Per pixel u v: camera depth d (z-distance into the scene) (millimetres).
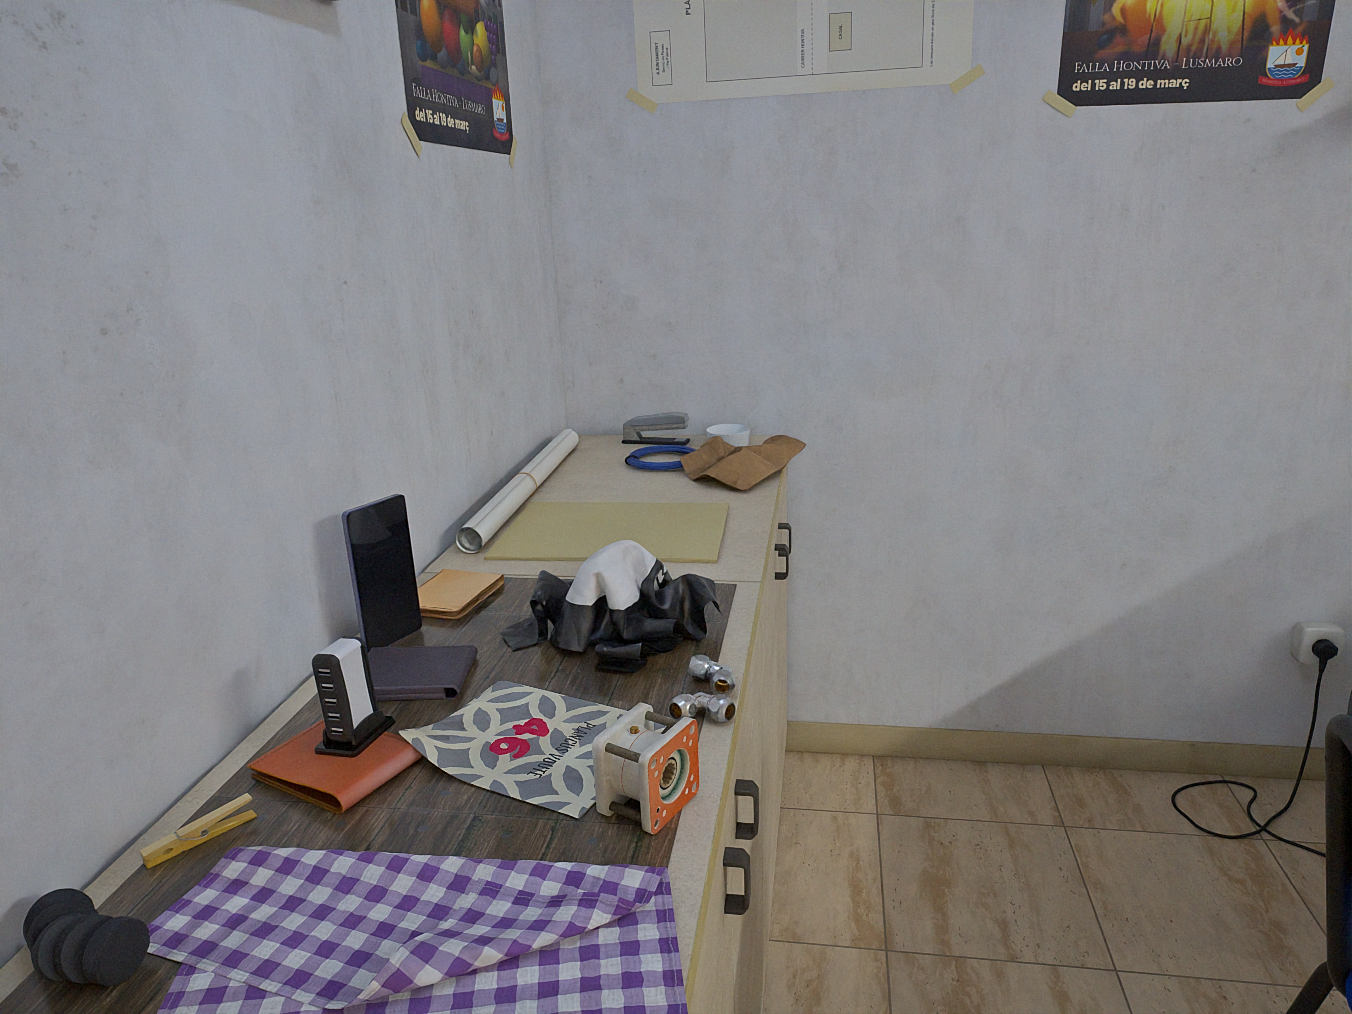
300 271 970
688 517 1402
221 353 846
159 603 772
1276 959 1506
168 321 778
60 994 590
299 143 965
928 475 1873
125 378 731
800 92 1686
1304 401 1721
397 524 1024
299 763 799
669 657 988
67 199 674
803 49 1663
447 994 578
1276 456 1759
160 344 769
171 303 781
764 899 1370
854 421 1861
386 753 799
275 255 926
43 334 655
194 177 807
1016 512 1869
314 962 605
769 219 1765
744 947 1034
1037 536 1878
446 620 1096
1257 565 1829
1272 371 1713
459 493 1395
